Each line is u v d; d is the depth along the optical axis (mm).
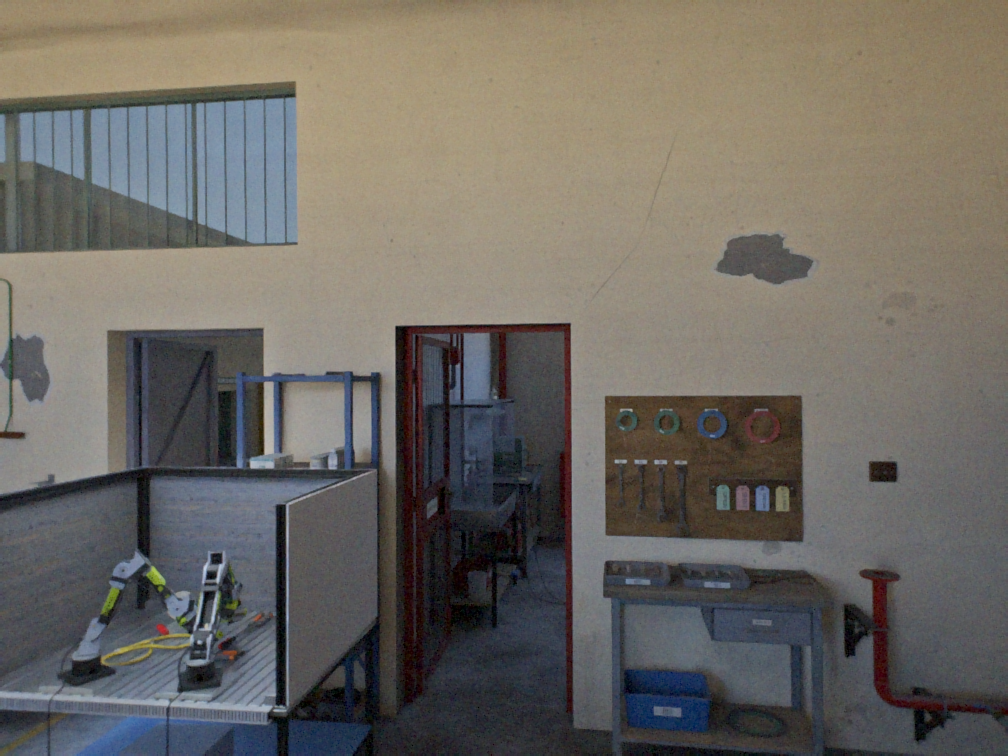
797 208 3643
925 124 3555
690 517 3704
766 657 3668
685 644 3727
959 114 3533
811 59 3634
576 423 3810
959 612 3534
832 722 3621
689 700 3335
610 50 3783
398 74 3955
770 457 3645
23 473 4300
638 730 3368
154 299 4174
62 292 4262
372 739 3395
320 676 2767
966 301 3528
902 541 3571
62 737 3773
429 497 4543
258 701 2528
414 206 3942
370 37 3979
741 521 3667
